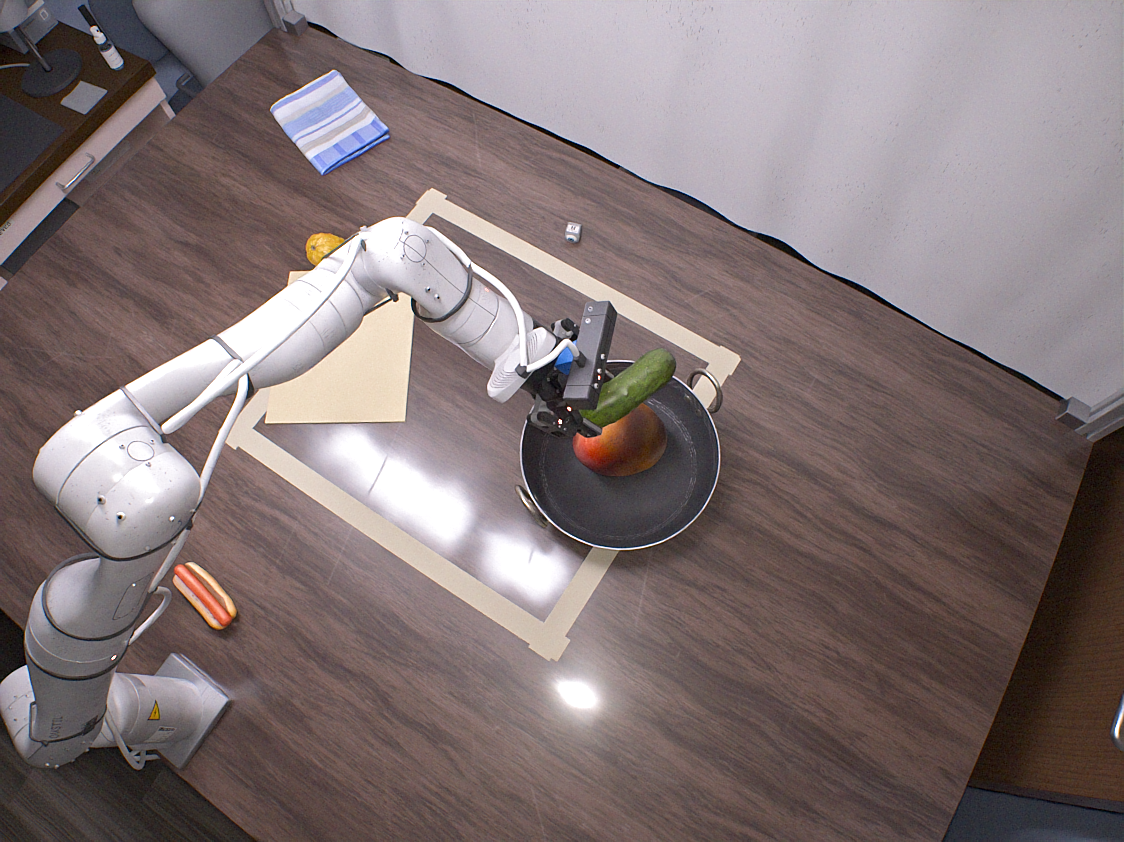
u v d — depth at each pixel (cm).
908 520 111.8
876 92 94.0
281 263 130.1
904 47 86.0
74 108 145.7
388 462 115.5
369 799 96.6
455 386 120.6
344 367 121.5
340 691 102.2
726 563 109.4
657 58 110.4
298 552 109.9
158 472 49.9
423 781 97.7
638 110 122.7
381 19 140.8
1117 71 72.0
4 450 116.1
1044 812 131.0
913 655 103.9
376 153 139.9
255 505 112.8
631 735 100.1
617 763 98.7
